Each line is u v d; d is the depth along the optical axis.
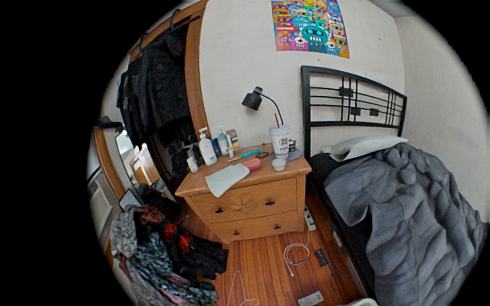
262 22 0.319
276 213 0.692
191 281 0.395
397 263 0.206
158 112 0.354
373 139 0.632
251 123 0.778
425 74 0.362
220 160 0.655
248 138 0.835
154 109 0.315
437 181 0.352
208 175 0.524
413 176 0.467
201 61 0.391
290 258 0.723
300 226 0.834
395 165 0.608
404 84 0.738
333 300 0.430
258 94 0.572
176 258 0.398
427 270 0.118
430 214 0.255
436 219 0.272
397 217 0.332
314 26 0.388
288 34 0.427
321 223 0.956
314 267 0.653
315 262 0.683
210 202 0.527
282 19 0.323
